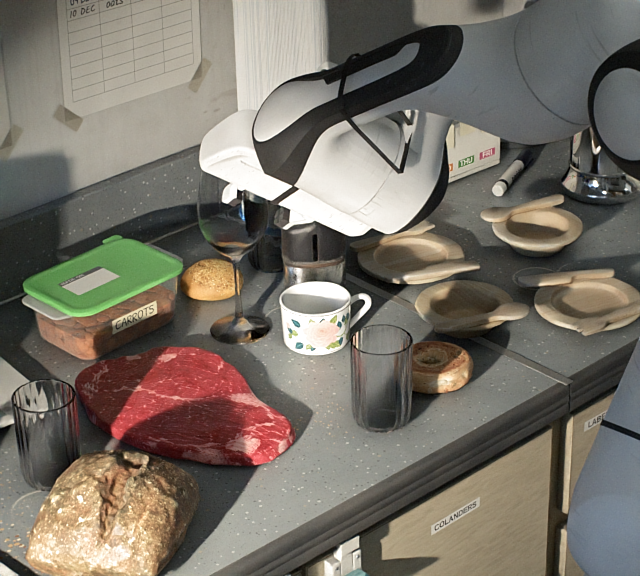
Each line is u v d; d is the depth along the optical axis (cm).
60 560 170.5
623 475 140.9
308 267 217.8
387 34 256.9
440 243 230.7
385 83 152.4
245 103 226.4
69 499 171.9
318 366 207.3
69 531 169.9
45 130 221.4
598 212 240.4
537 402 199.4
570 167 244.4
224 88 239.2
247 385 200.9
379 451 191.6
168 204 236.1
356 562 189.3
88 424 197.8
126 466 175.7
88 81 223.1
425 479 189.9
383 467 188.9
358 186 163.5
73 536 169.7
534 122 147.4
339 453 191.4
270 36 219.8
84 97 223.5
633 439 141.6
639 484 140.2
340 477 187.5
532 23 144.4
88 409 198.0
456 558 204.0
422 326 214.8
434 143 166.2
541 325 214.2
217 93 238.7
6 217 221.8
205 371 203.7
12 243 220.6
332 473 188.2
